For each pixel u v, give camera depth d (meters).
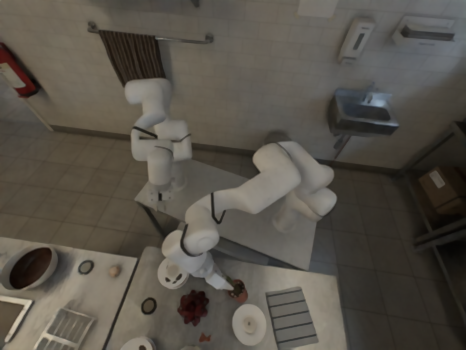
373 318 1.494
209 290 0.779
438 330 1.467
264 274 0.818
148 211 1.298
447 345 1.418
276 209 1.156
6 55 1.664
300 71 1.518
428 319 1.503
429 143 1.870
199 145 2.337
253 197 0.510
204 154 2.350
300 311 0.740
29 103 2.185
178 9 1.317
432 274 1.682
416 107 1.615
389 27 1.241
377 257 1.744
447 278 1.499
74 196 1.989
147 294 0.765
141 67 1.559
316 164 0.596
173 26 1.399
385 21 1.221
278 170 0.522
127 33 1.392
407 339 1.432
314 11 1.226
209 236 0.491
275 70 1.539
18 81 1.786
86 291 0.766
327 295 0.782
